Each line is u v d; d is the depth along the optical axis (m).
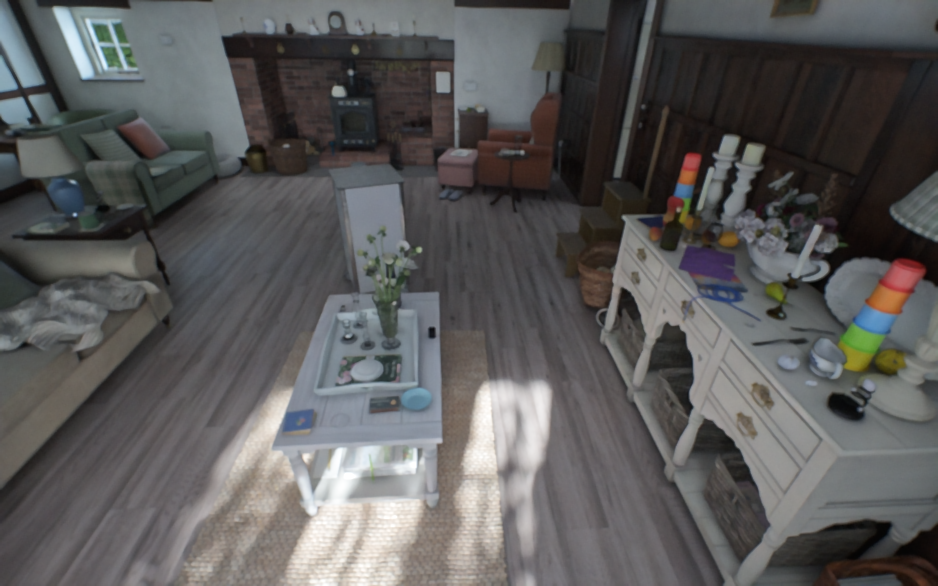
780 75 1.996
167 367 2.563
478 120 5.510
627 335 2.551
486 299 3.252
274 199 4.986
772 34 2.066
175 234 4.137
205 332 2.854
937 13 1.373
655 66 3.159
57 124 4.621
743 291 1.710
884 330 1.249
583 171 4.819
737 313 1.580
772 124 2.037
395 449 1.854
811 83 1.828
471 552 1.684
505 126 5.992
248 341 2.782
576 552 1.702
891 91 1.501
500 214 4.708
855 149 1.637
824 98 1.766
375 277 1.824
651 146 3.266
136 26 5.152
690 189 2.204
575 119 5.175
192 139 5.029
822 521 1.279
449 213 4.708
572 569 1.649
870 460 1.127
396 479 1.814
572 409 2.335
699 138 2.643
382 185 2.771
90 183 3.972
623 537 1.755
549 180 4.951
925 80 1.388
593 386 2.487
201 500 1.860
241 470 1.971
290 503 1.842
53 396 1.974
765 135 2.096
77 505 1.832
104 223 2.774
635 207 3.255
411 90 6.437
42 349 2.009
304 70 6.227
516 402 2.372
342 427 1.578
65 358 2.025
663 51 3.048
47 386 1.934
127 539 1.716
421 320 2.152
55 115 5.191
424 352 1.944
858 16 1.635
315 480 1.804
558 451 2.104
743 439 1.462
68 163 2.656
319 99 6.436
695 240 2.083
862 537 1.479
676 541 1.745
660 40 3.081
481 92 5.742
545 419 2.273
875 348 1.282
